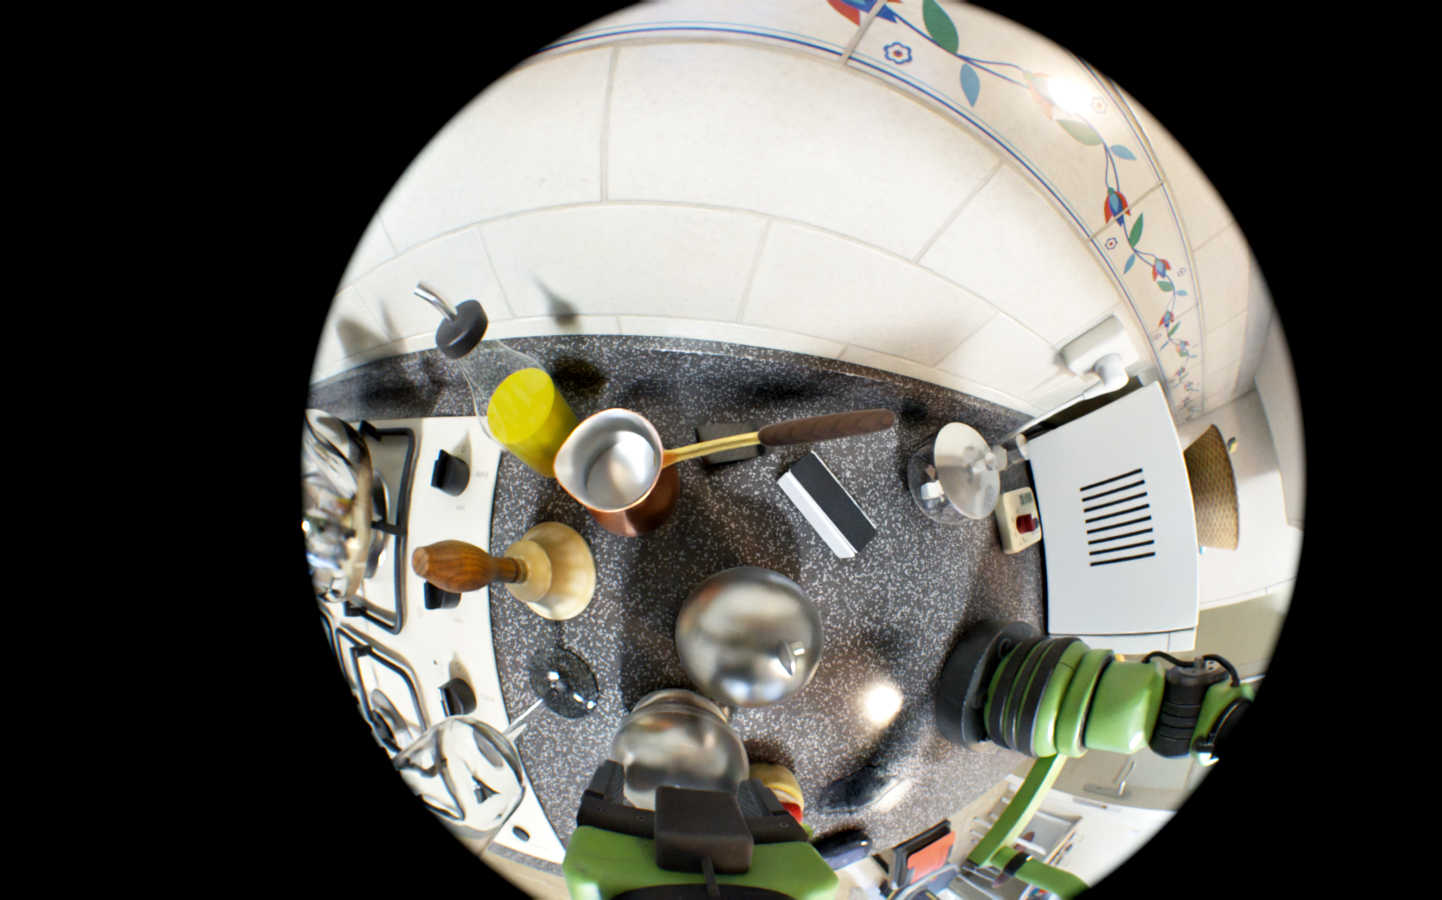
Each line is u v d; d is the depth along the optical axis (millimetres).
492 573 101
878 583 295
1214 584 250
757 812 93
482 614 151
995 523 379
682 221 135
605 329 211
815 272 186
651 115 64
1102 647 259
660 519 225
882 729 250
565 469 162
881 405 353
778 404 310
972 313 219
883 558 304
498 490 190
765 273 185
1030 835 658
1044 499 402
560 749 144
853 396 331
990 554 361
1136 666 130
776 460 293
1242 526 189
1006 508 364
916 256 170
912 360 292
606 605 206
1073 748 129
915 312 225
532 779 114
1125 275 127
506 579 119
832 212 139
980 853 105
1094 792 297
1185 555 169
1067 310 191
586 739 159
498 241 94
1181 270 84
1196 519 179
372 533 90
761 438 197
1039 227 122
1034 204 106
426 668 97
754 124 82
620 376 255
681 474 259
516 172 58
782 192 125
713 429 268
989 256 158
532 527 198
